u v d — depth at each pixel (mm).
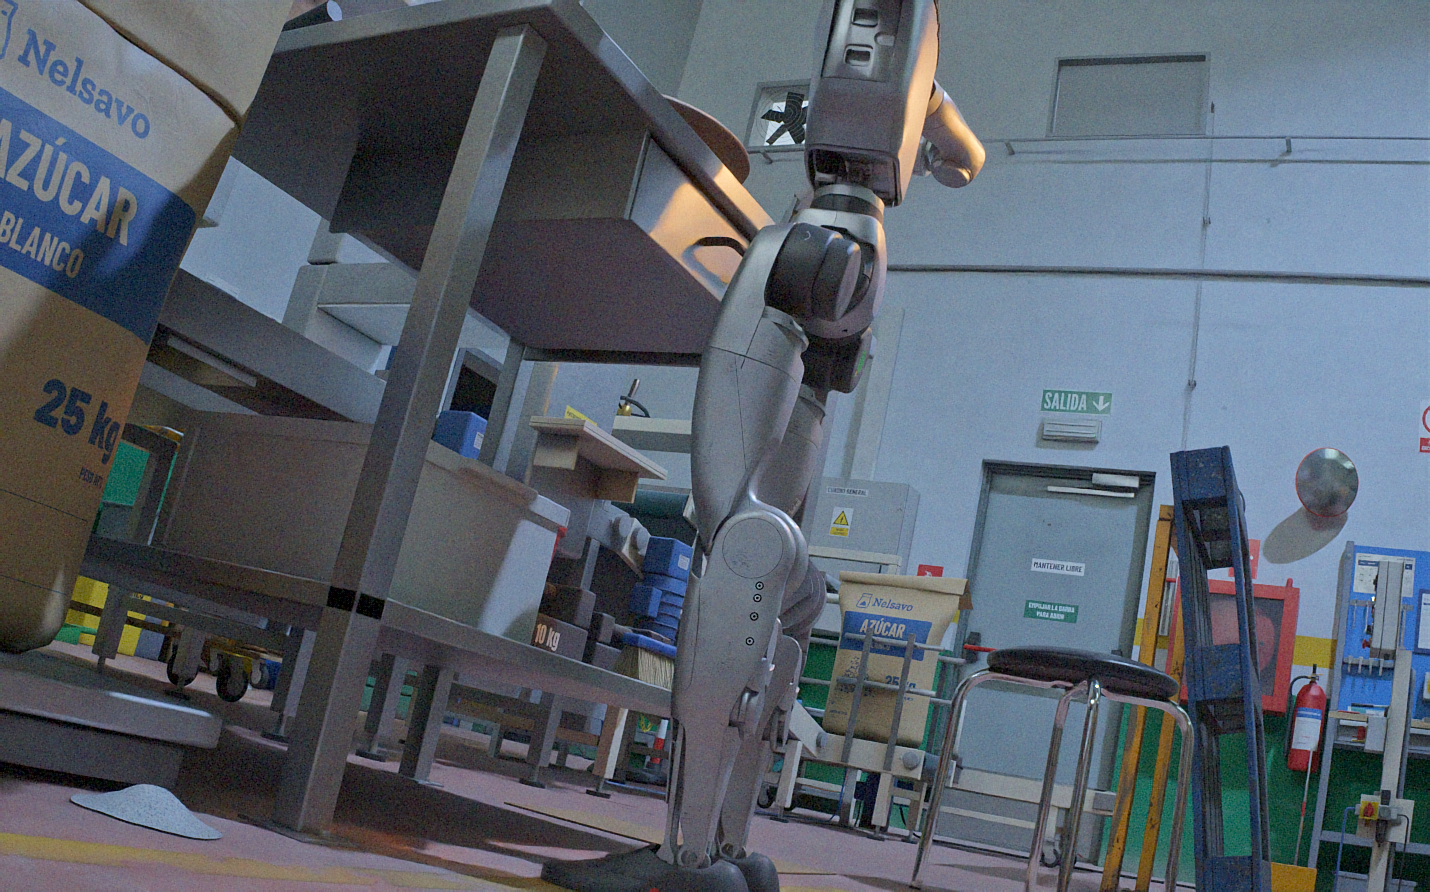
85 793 908
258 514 1255
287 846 945
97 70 1061
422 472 1221
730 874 1118
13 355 981
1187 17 7207
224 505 1285
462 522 1279
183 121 1155
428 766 2068
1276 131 6715
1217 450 3144
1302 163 6585
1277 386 6277
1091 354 6821
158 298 1133
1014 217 7317
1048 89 7492
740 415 1226
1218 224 6710
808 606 1397
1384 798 4098
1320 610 5822
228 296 1958
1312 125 6624
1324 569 5875
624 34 8216
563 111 1388
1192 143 6936
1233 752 5800
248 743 1900
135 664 3847
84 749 919
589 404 2681
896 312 7390
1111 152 7158
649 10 8459
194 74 1164
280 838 978
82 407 1048
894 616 4459
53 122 1010
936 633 4390
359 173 1598
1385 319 6108
